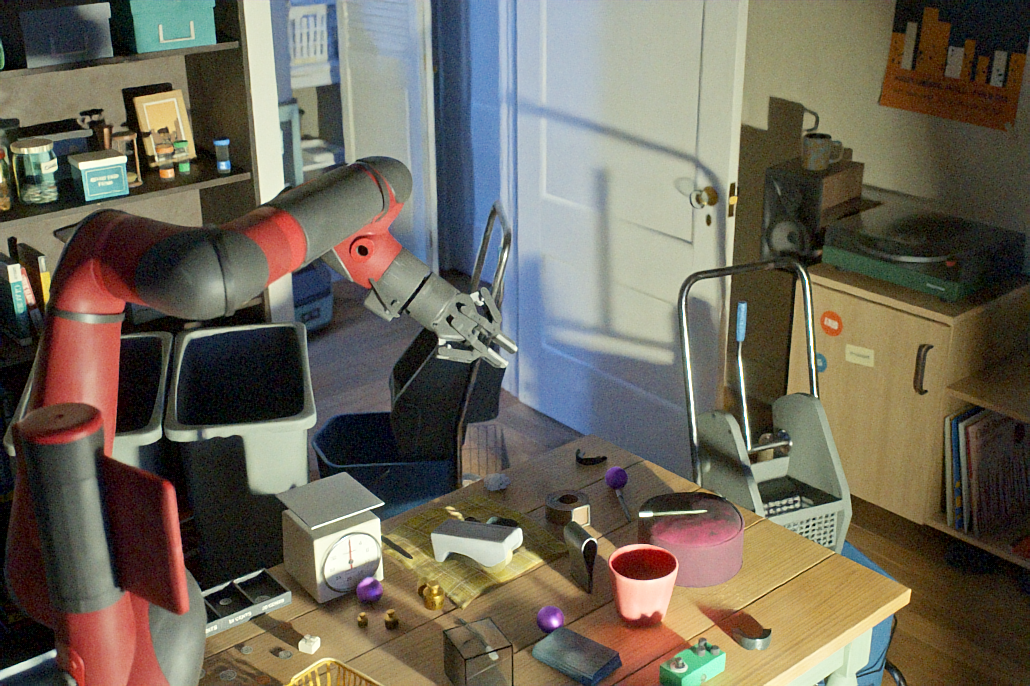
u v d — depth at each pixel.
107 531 1.332
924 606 3.270
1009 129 3.489
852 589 2.068
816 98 3.952
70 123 3.030
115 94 3.082
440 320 1.873
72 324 1.492
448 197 5.563
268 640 1.952
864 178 3.894
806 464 2.811
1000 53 3.453
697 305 3.586
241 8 2.911
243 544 2.454
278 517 2.447
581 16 3.680
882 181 3.848
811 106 3.974
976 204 3.629
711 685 1.844
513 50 3.990
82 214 3.116
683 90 3.436
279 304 3.609
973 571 3.411
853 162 3.756
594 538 2.218
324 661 1.776
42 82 2.958
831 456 2.718
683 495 2.180
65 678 1.368
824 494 2.765
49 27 2.652
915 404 3.357
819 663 2.029
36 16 2.623
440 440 3.181
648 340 3.805
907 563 3.456
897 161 3.790
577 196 3.896
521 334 4.289
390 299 1.856
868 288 3.416
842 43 3.829
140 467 2.353
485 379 3.130
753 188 4.238
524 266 4.180
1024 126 3.458
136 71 3.100
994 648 3.105
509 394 4.472
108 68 3.052
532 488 2.383
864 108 3.829
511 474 2.433
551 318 4.154
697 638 1.949
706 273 2.694
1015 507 3.469
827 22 3.850
